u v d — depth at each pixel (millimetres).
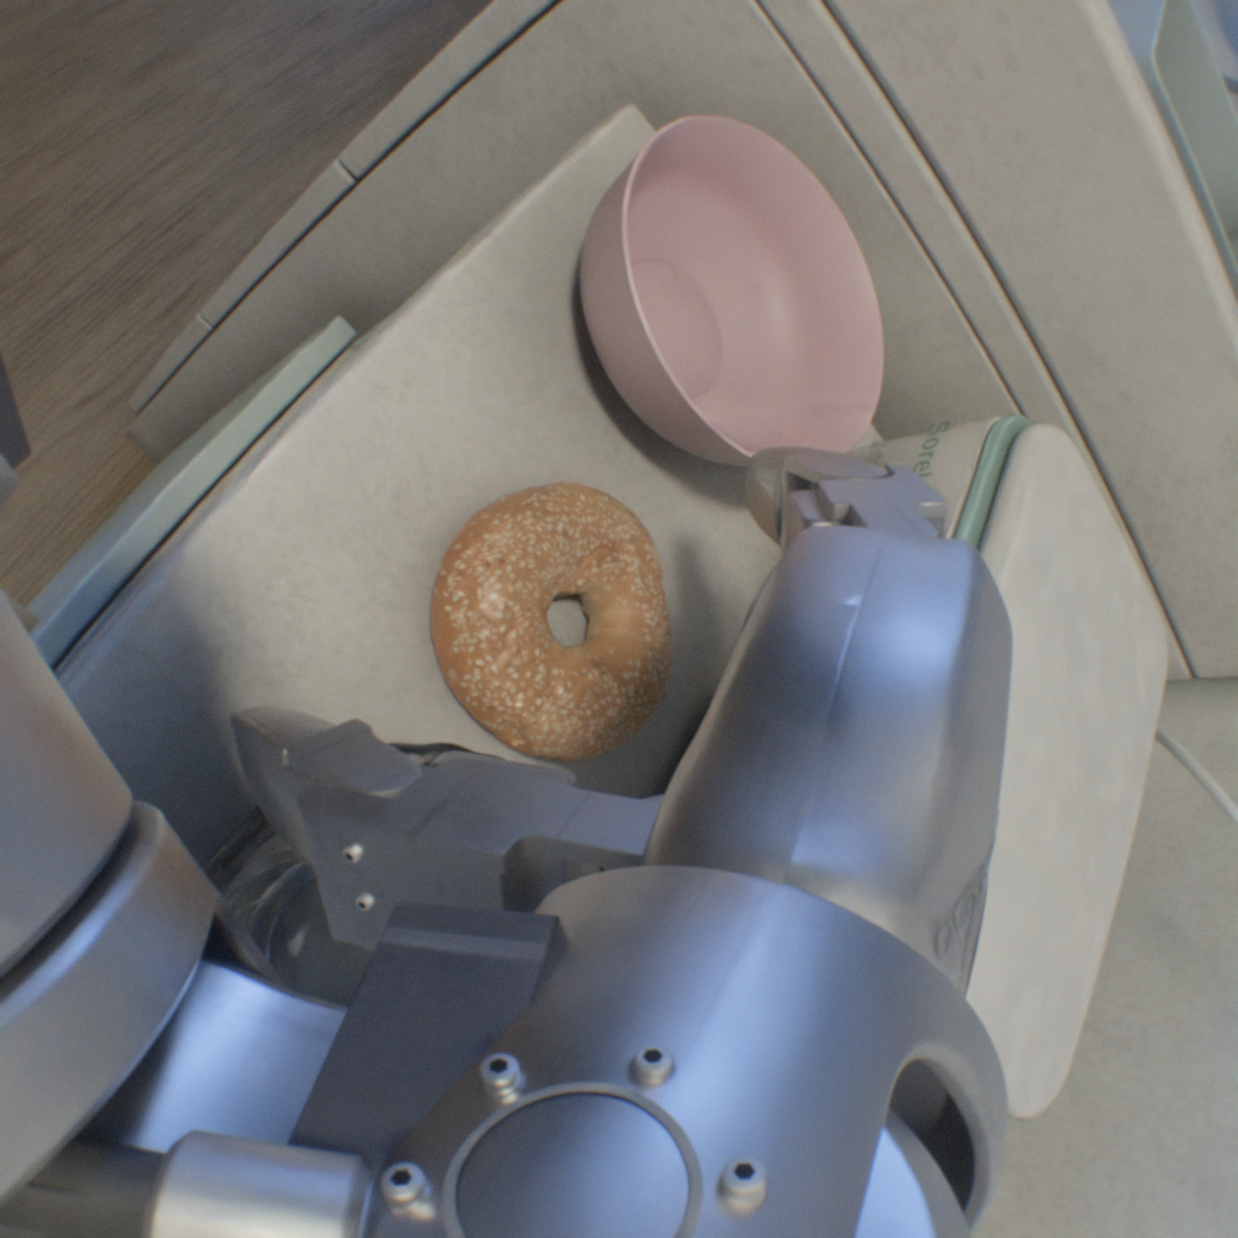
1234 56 652
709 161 316
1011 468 317
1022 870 287
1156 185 293
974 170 325
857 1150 61
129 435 935
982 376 403
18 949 52
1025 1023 286
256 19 1049
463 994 74
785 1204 55
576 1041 67
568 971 76
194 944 66
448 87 405
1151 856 461
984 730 108
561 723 269
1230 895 416
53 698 67
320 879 135
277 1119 67
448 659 261
